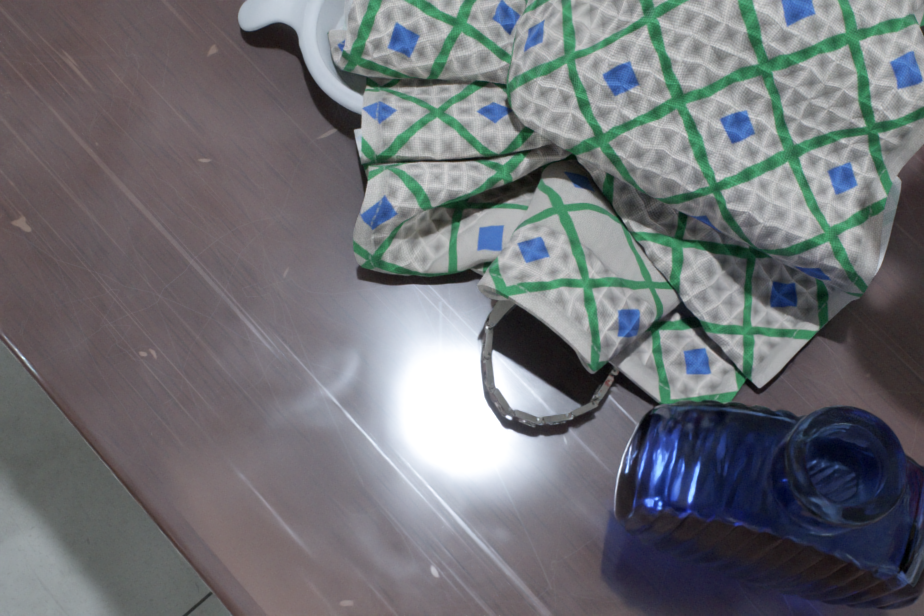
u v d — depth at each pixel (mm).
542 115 421
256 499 431
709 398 439
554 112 418
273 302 452
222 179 466
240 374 444
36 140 470
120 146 469
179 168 467
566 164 451
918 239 462
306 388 443
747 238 415
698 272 433
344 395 442
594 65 405
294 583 422
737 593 423
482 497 432
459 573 424
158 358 445
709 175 404
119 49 481
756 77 392
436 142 436
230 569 424
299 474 433
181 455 435
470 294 454
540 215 429
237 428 438
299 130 472
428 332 449
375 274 456
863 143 404
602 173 440
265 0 470
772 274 445
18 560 1215
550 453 437
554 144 447
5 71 478
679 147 405
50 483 1238
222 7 487
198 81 478
